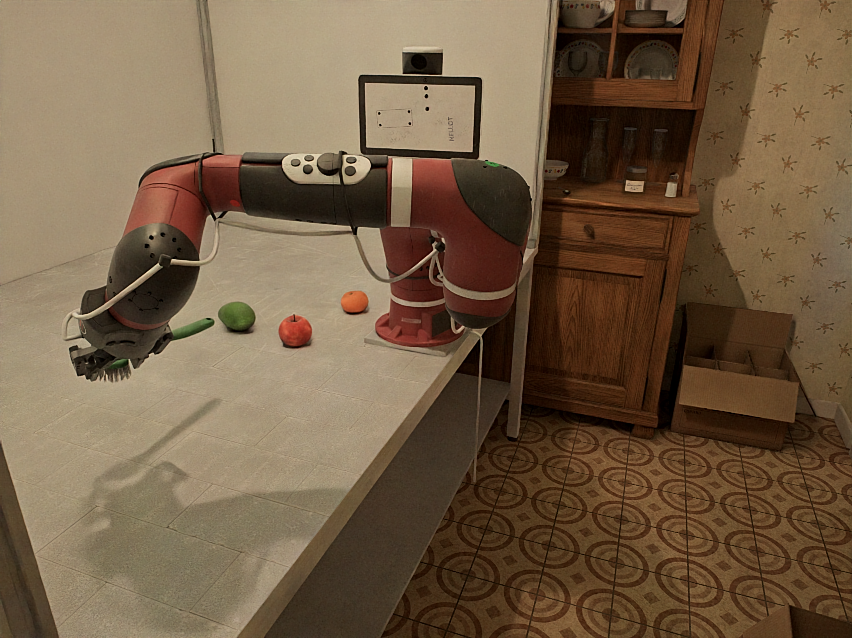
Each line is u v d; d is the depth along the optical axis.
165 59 2.180
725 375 2.355
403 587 1.485
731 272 2.553
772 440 2.396
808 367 2.587
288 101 2.315
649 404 2.402
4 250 1.745
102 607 0.757
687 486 2.205
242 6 2.245
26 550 0.443
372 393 1.229
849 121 2.234
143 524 0.888
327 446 1.065
